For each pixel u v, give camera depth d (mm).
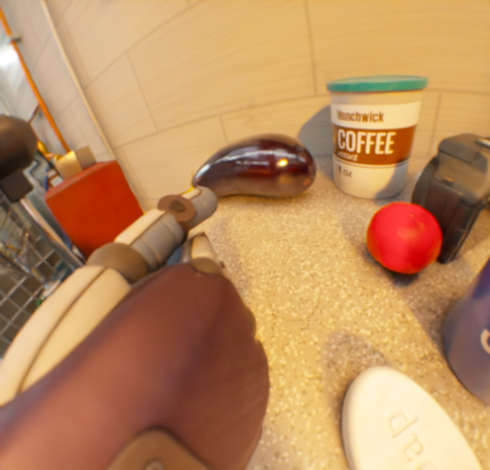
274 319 149
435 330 106
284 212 249
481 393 65
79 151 128
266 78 309
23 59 424
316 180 291
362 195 229
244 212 272
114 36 331
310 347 126
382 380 76
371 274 153
